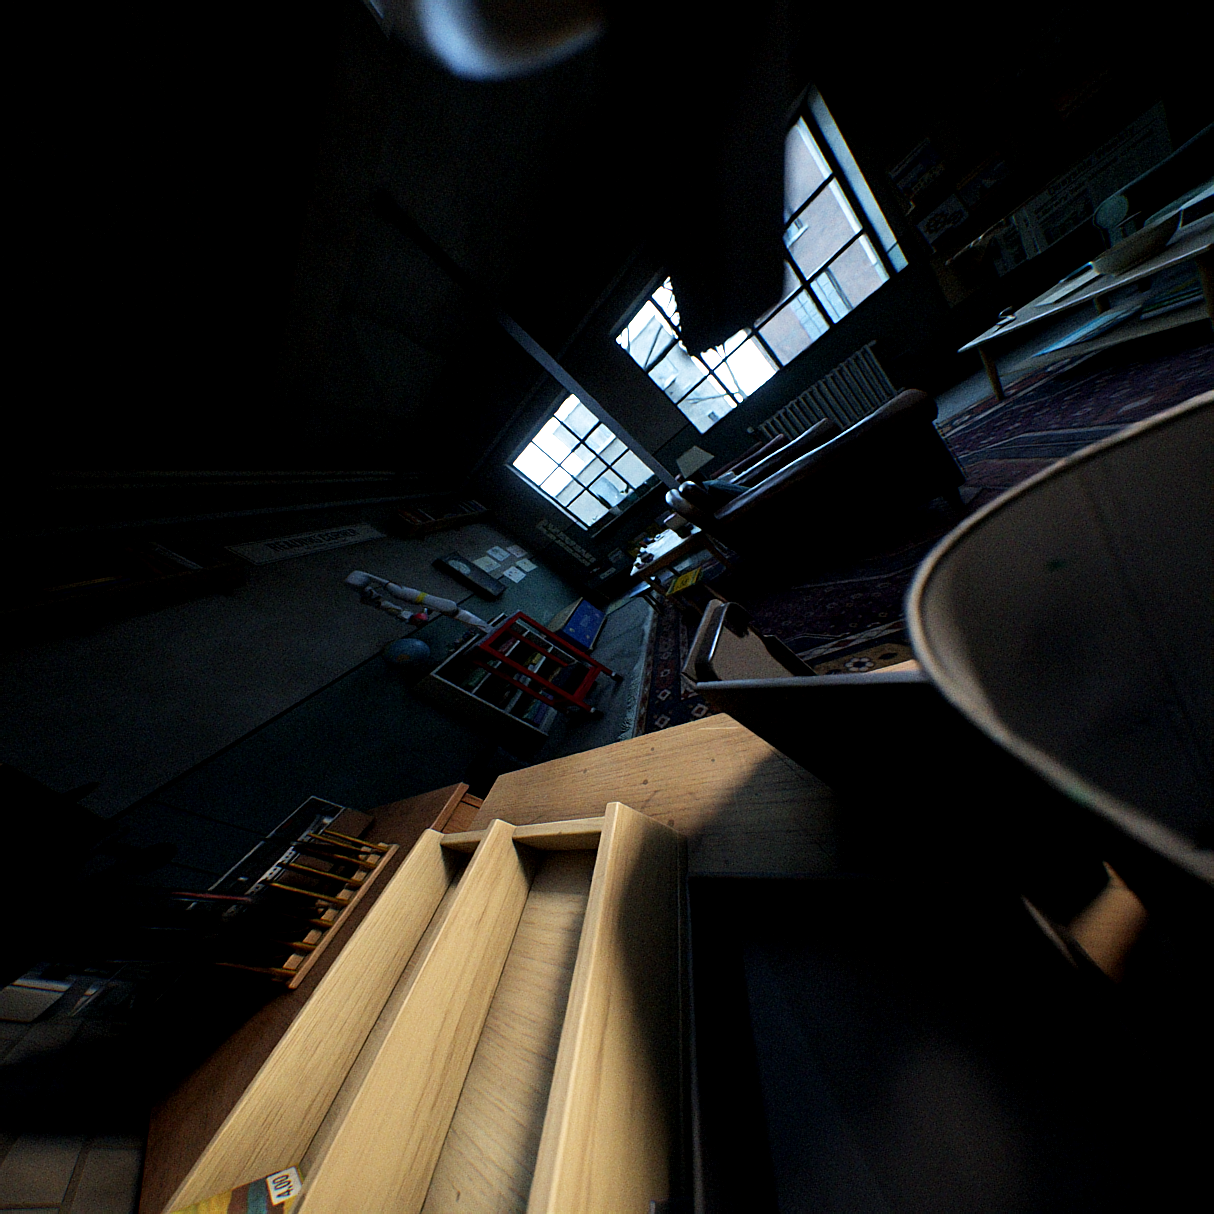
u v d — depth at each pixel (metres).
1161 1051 0.076
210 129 1.144
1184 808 0.094
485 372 3.055
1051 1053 0.093
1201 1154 0.075
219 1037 0.415
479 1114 0.164
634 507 3.677
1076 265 2.097
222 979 0.484
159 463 1.845
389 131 1.439
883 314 2.382
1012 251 2.014
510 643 2.382
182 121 1.097
